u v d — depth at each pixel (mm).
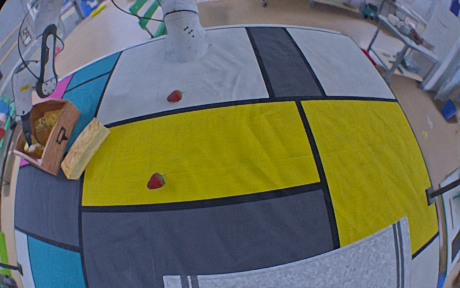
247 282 323
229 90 522
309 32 691
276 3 2652
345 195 400
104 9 3565
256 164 432
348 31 2347
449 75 1375
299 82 541
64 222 350
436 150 1424
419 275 275
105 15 3139
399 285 276
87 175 413
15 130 1599
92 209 376
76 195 387
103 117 494
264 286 318
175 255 347
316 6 2767
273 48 616
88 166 425
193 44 534
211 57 589
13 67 1114
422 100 1779
